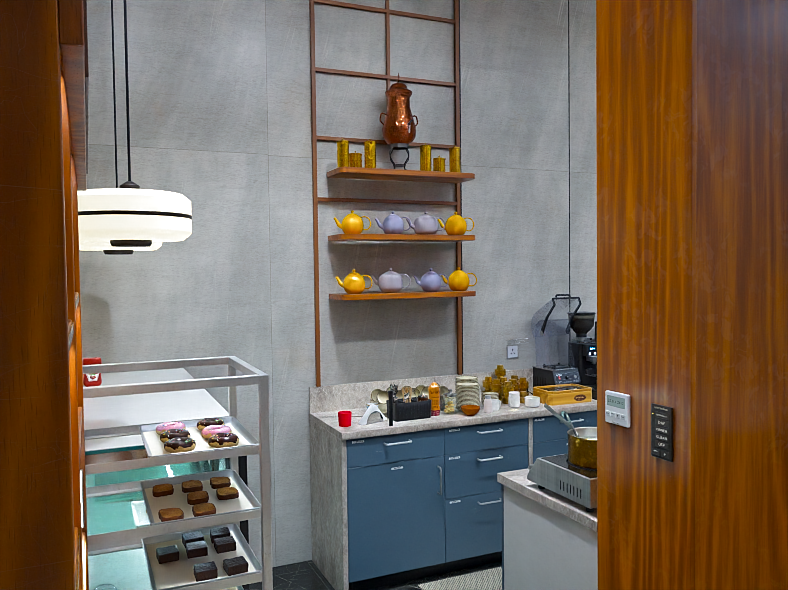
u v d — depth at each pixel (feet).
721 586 7.036
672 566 7.062
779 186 7.226
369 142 14.062
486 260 16.261
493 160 16.265
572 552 8.599
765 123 7.115
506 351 16.557
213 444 6.345
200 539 7.098
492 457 14.092
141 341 13.185
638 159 7.347
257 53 13.938
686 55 6.728
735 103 6.932
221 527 7.495
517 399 14.801
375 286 15.126
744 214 7.026
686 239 6.787
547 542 9.069
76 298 4.190
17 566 1.931
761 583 7.277
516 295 16.630
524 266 16.702
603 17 7.782
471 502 13.917
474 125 16.031
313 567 14.338
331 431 13.245
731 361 7.007
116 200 7.517
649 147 7.200
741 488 7.116
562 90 17.018
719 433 6.965
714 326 6.897
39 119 1.923
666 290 7.039
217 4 13.592
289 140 14.255
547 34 16.792
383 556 13.154
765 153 7.127
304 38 14.326
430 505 13.537
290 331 14.373
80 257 12.714
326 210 14.621
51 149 1.938
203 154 13.560
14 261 1.908
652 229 7.191
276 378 14.278
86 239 7.851
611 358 7.808
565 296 17.224
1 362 1.902
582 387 15.670
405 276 15.415
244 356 13.996
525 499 9.506
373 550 13.066
